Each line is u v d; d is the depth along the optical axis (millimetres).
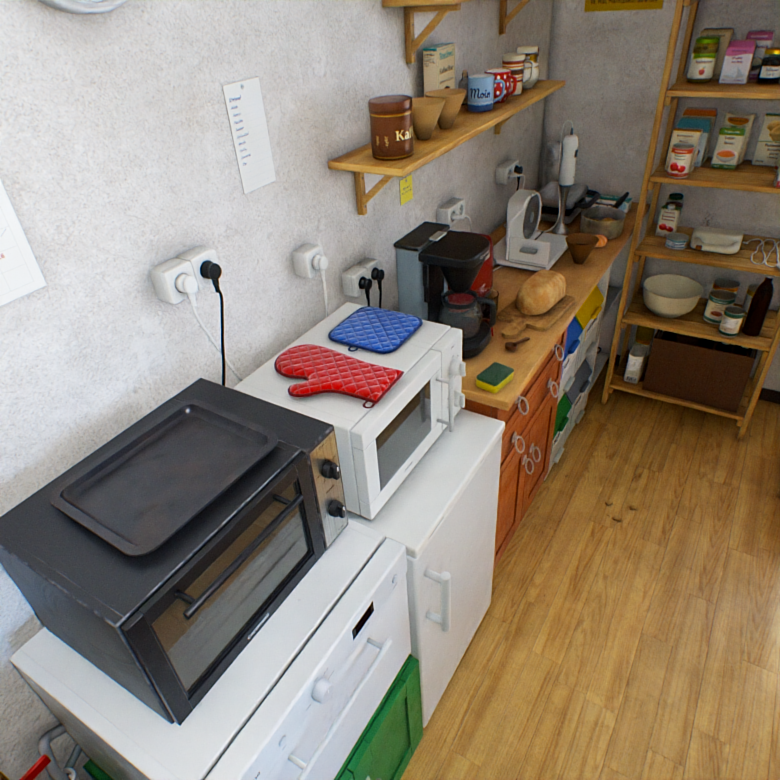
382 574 1117
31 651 1033
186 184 1140
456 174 2110
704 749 1648
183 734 902
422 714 1653
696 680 1803
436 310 1780
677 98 2352
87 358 1059
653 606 2013
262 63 1221
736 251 2305
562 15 2463
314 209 1488
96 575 809
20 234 895
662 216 2508
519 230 2214
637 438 2701
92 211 994
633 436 2714
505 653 1913
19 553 850
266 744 890
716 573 2101
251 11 1162
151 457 998
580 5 2411
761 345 2393
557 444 2556
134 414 1180
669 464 2553
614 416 2838
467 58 1953
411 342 1403
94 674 990
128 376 1144
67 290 993
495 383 1566
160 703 858
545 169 2715
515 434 1798
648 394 2769
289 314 1515
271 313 1454
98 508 908
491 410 1602
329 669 1012
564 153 2242
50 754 1166
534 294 1844
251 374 1337
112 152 996
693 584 2071
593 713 1745
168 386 1236
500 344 1781
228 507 896
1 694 1091
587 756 1653
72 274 993
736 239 2317
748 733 1673
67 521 895
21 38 837
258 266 1371
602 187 2743
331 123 1456
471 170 2206
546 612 2021
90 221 996
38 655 1026
